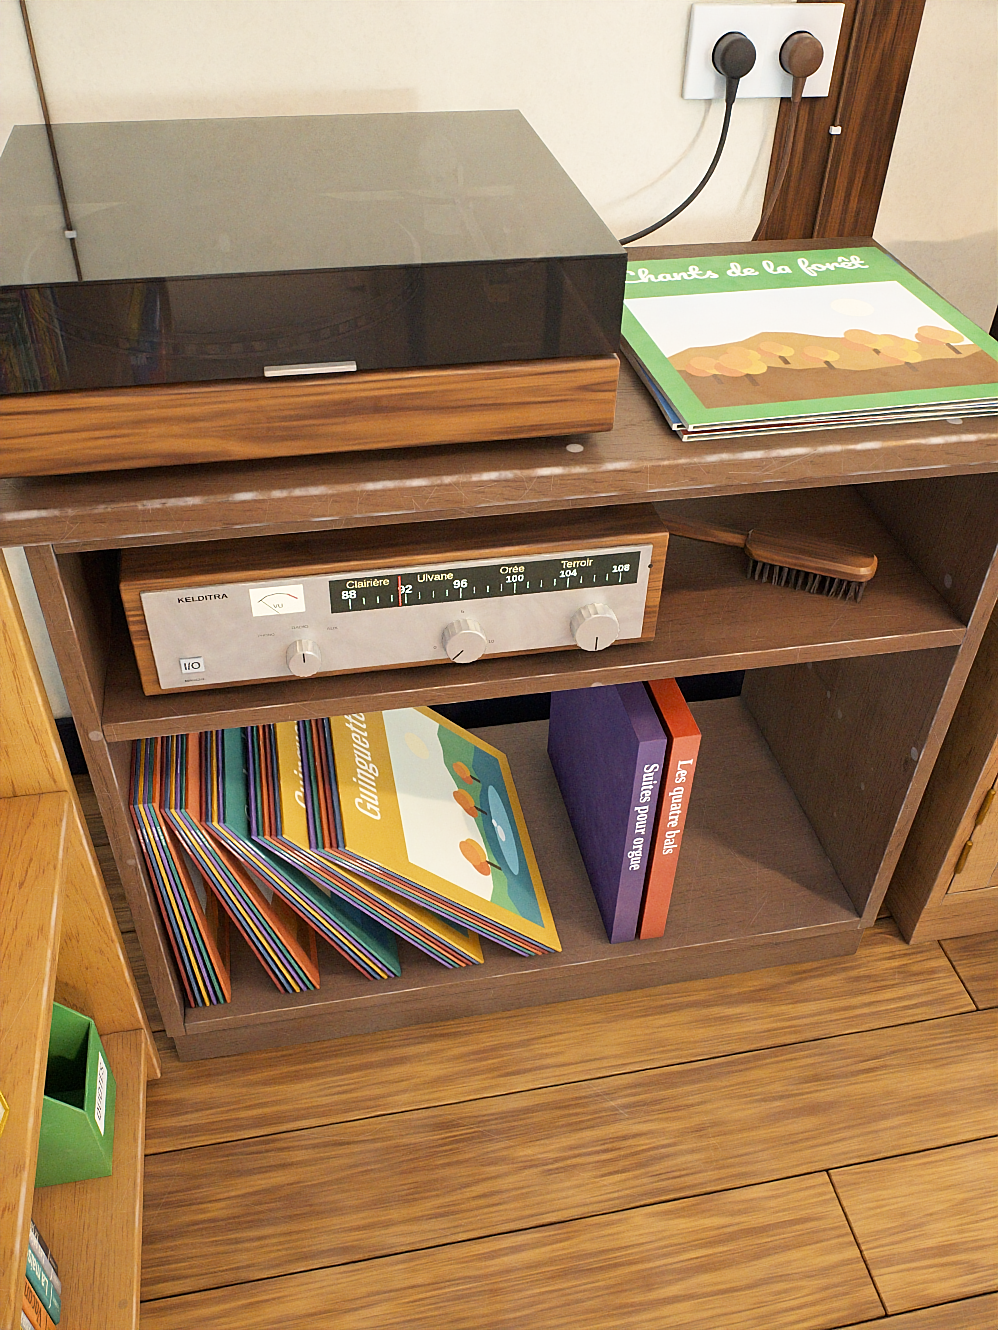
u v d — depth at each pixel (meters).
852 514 1.190
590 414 0.828
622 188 1.216
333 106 1.109
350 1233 1.118
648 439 0.865
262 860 1.087
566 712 1.381
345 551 0.896
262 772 1.128
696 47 1.129
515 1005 1.308
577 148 1.180
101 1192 1.042
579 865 1.376
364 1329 1.053
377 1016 1.268
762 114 1.195
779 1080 1.256
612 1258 1.107
